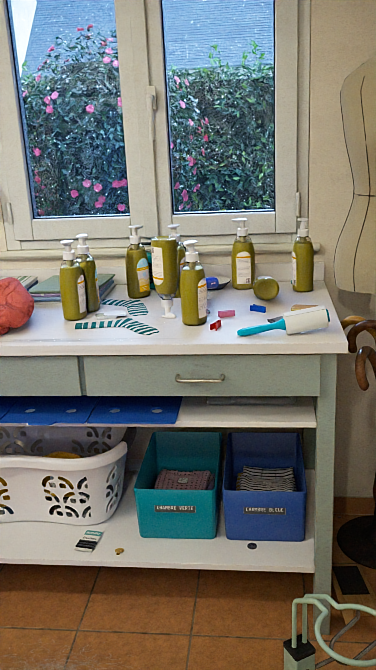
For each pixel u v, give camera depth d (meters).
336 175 1.962
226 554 1.803
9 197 2.072
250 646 1.765
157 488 1.999
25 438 2.223
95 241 2.107
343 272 1.828
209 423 1.630
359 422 2.213
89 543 1.863
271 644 1.768
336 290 2.075
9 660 1.758
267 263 2.051
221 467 2.120
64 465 1.818
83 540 1.877
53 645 1.801
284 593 1.954
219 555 1.800
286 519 1.815
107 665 1.726
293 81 1.874
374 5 1.806
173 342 1.540
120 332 1.634
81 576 2.071
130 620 1.878
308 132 1.931
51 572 2.097
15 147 2.018
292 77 1.871
